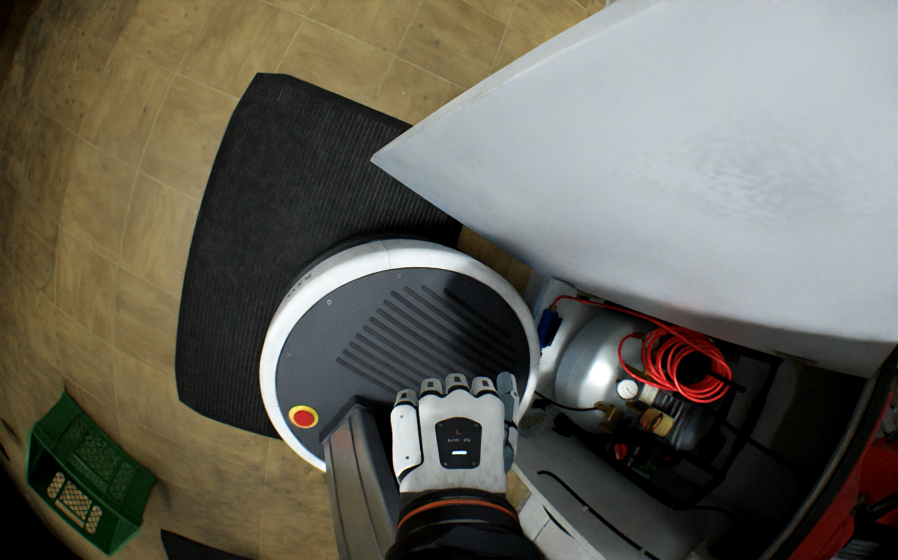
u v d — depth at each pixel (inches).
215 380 22.13
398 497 10.83
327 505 25.16
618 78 3.82
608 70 3.80
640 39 3.08
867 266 2.79
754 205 4.04
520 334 23.03
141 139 20.33
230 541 18.22
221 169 23.61
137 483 12.71
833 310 4.42
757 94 2.60
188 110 22.37
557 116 5.45
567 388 25.17
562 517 15.68
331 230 27.51
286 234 25.89
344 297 18.34
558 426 30.89
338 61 27.88
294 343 16.98
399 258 19.70
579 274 18.49
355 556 7.48
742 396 21.00
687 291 9.79
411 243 21.81
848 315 4.06
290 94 26.03
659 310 15.42
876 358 4.06
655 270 9.79
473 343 21.56
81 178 17.05
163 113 21.28
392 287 19.51
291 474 24.11
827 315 4.77
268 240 25.23
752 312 7.77
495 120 6.92
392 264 19.50
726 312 9.29
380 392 18.92
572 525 14.69
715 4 2.16
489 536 3.31
